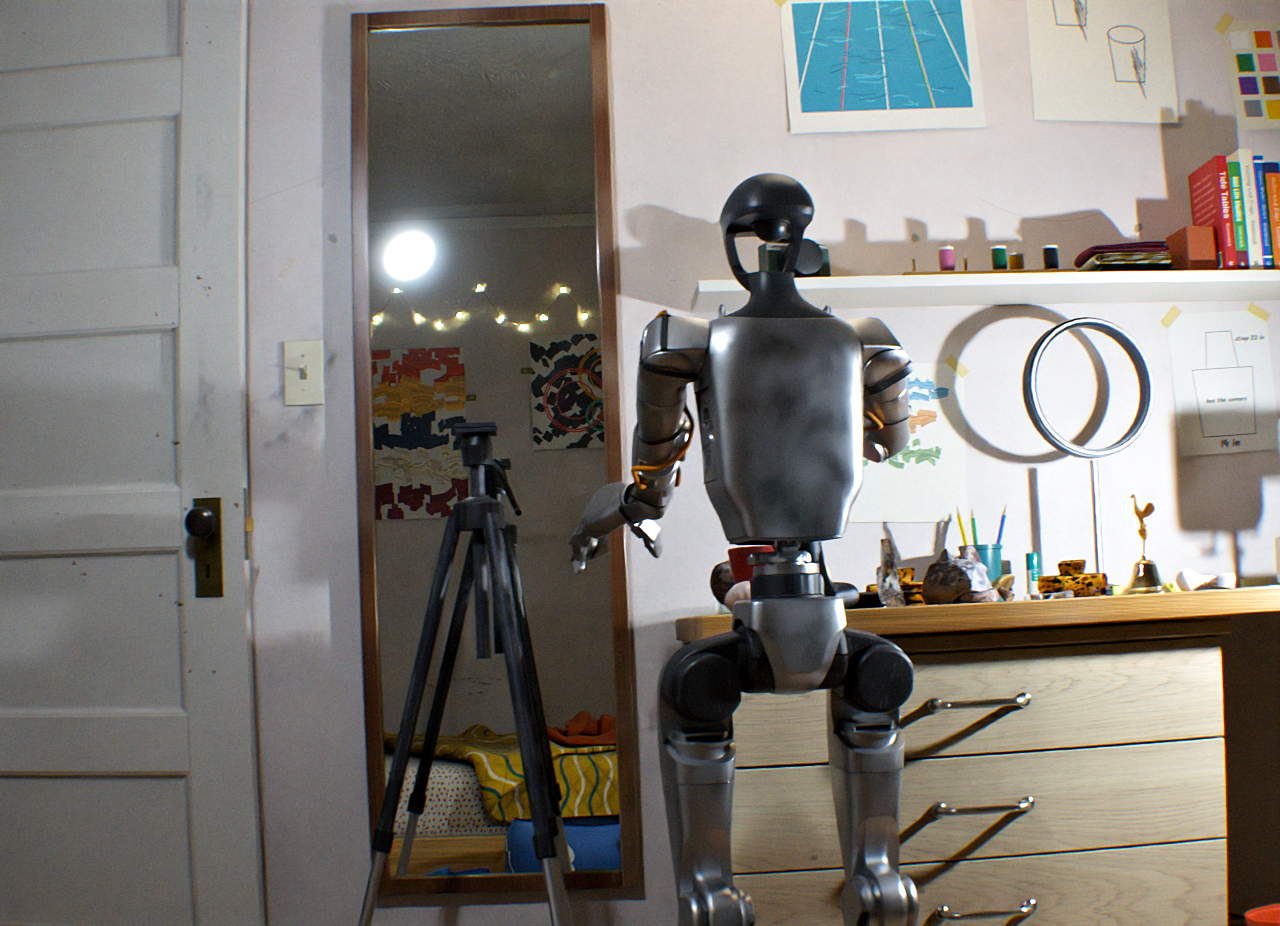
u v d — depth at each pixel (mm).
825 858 2450
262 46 3145
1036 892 2457
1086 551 3122
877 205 3163
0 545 2915
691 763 2249
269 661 3047
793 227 2363
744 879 2443
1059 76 3198
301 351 3093
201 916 2856
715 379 2254
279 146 3130
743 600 2284
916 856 2455
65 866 2876
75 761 2882
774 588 2264
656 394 2322
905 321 3146
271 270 3109
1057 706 2482
